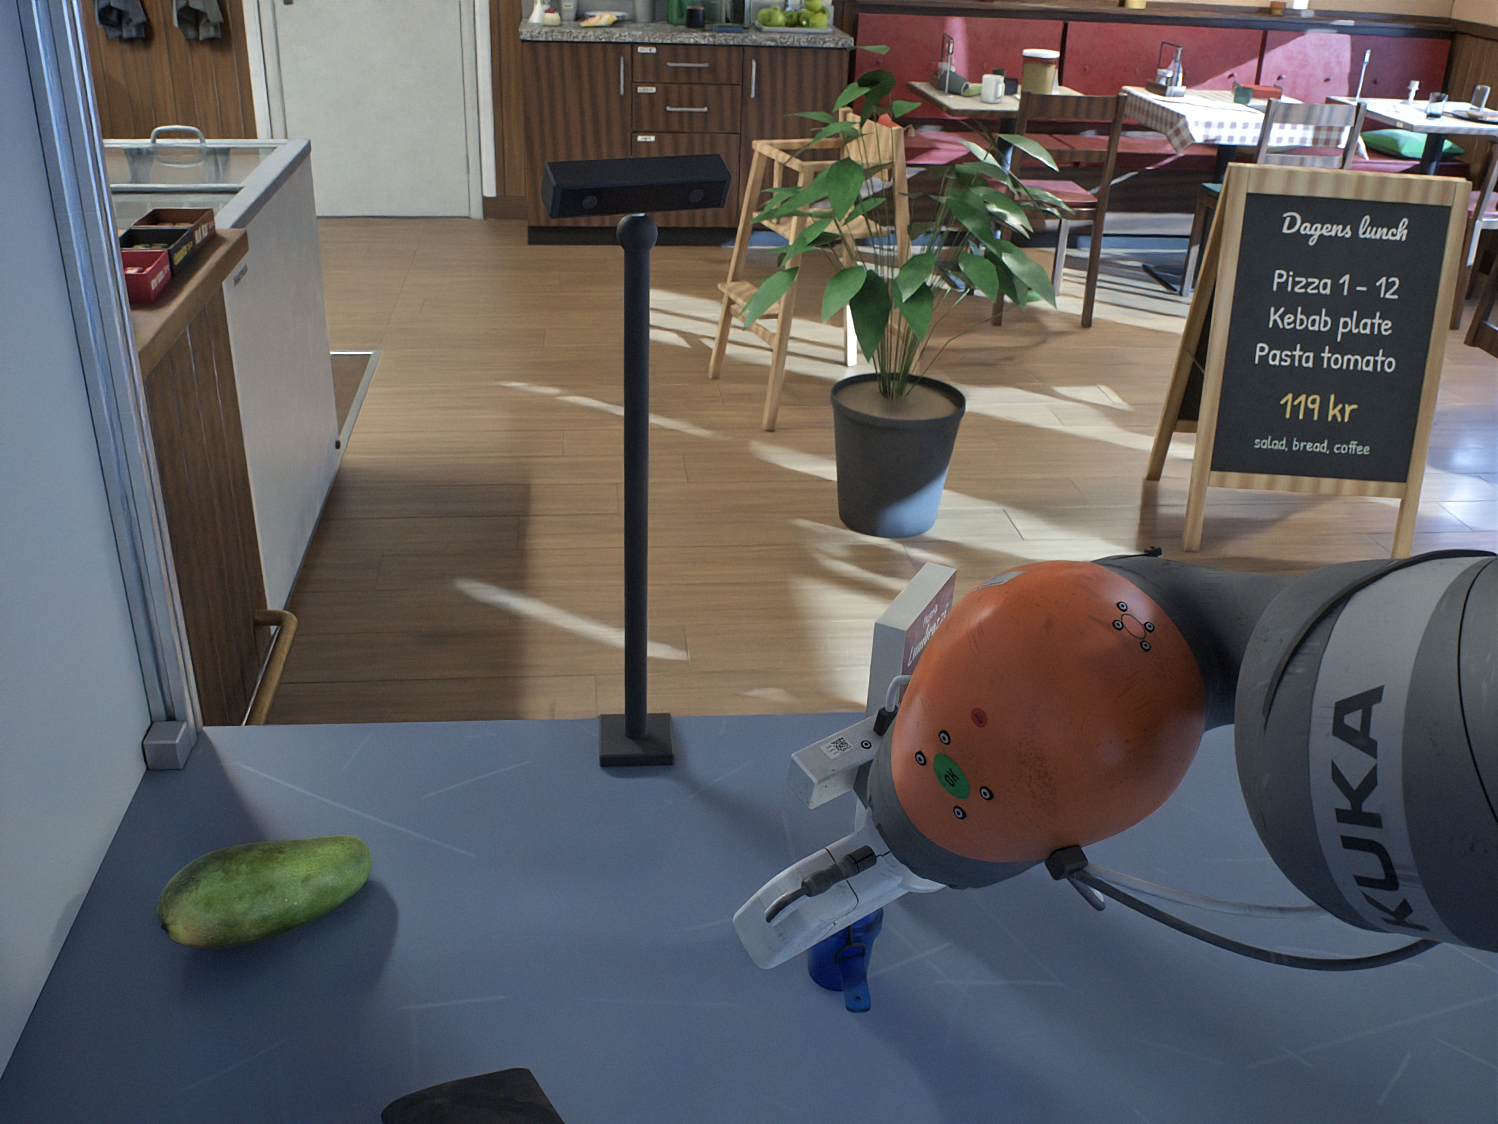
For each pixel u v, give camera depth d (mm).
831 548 3340
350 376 4297
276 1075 783
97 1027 807
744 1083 793
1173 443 4057
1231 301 3233
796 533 3407
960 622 582
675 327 4871
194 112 5851
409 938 889
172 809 996
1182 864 986
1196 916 936
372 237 5858
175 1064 786
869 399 3382
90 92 852
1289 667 458
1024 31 5983
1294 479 3332
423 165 6091
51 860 852
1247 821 1034
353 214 6155
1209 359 3270
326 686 2703
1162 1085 802
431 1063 796
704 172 888
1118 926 925
